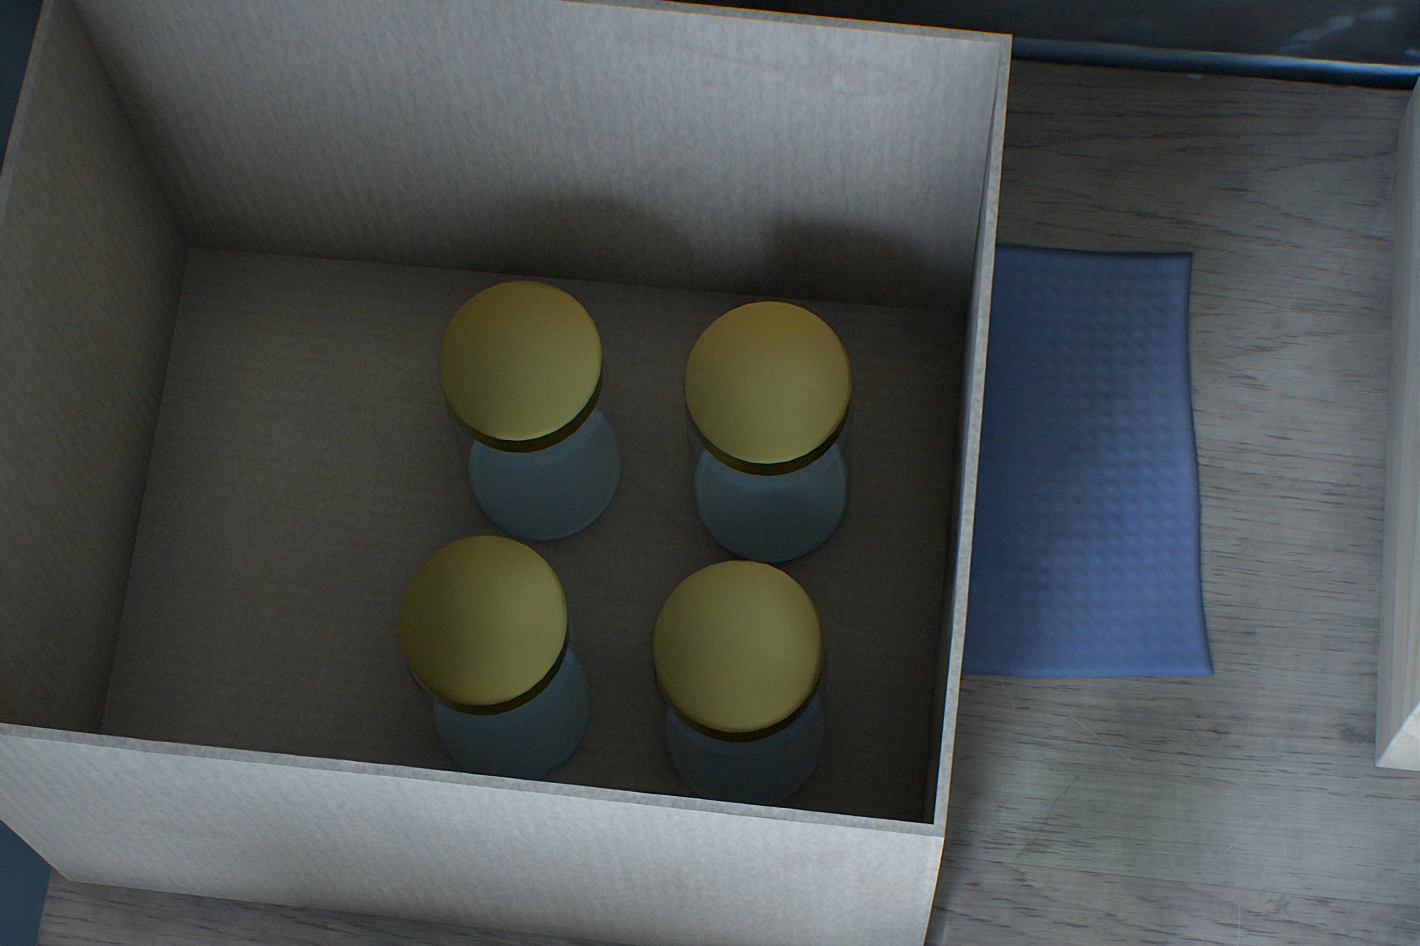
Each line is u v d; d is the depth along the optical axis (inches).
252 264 46.21
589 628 43.69
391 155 42.43
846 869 35.83
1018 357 44.85
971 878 42.22
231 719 43.70
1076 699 42.98
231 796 36.43
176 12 39.17
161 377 45.43
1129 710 42.86
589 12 37.75
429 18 38.51
